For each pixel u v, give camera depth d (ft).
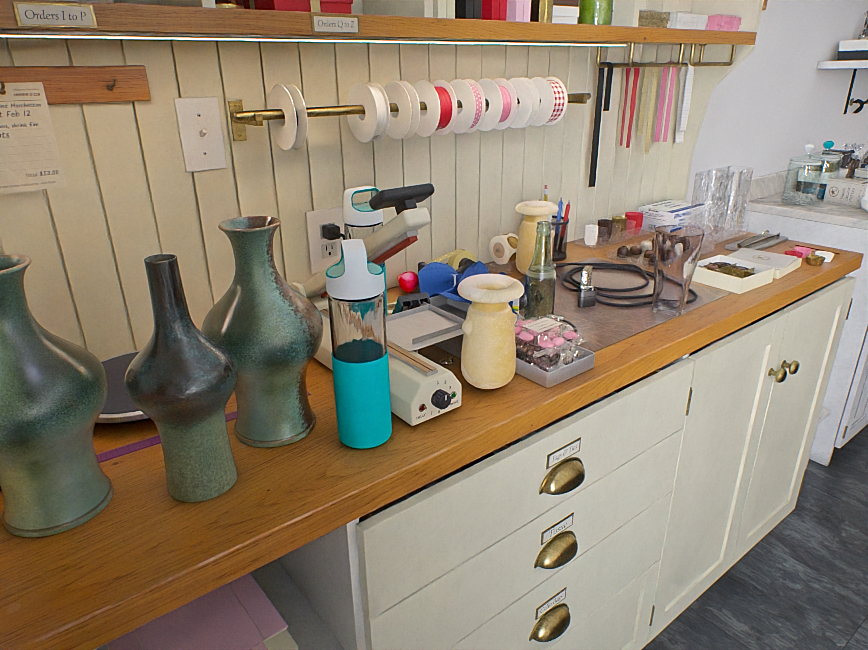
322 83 3.642
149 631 2.734
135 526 2.139
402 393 2.684
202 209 3.430
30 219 2.942
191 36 2.600
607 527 3.677
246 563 2.084
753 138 7.125
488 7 3.620
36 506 2.073
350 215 3.361
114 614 1.836
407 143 4.139
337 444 2.590
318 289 3.301
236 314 2.352
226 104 3.342
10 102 2.717
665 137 5.521
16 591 1.877
